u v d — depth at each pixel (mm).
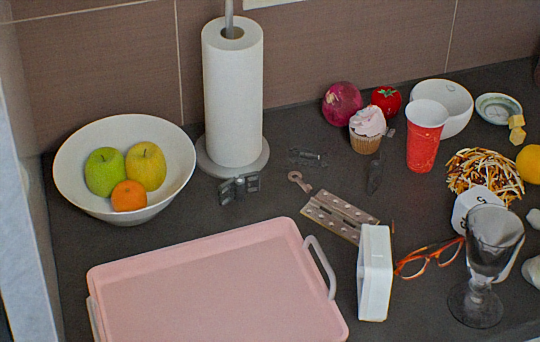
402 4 1561
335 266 1293
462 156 1467
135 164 1349
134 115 1441
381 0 1540
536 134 1556
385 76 1653
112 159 1351
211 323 1194
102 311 1206
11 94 882
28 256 845
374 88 1659
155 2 1386
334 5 1511
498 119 1576
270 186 1435
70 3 1337
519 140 1524
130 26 1397
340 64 1597
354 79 1631
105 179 1343
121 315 1203
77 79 1423
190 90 1515
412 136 1423
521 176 1434
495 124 1577
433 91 1576
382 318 1189
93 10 1358
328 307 1202
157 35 1425
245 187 1393
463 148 1521
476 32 1665
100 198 1378
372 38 1585
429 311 1227
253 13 1463
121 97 1475
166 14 1407
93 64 1417
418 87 1553
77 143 1400
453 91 1564
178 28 1431
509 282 1272
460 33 1652
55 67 1396
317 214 1376
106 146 1434
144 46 1429
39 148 1480
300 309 1216
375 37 1586
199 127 1560
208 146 1465
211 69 1349
